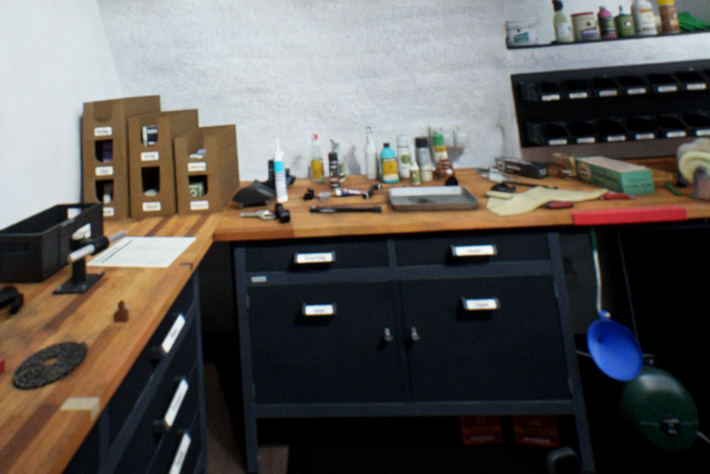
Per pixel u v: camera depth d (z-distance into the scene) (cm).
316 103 213.9
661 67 198.7
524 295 134.5
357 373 136.5
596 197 145.3
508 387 131.8
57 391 72.8
